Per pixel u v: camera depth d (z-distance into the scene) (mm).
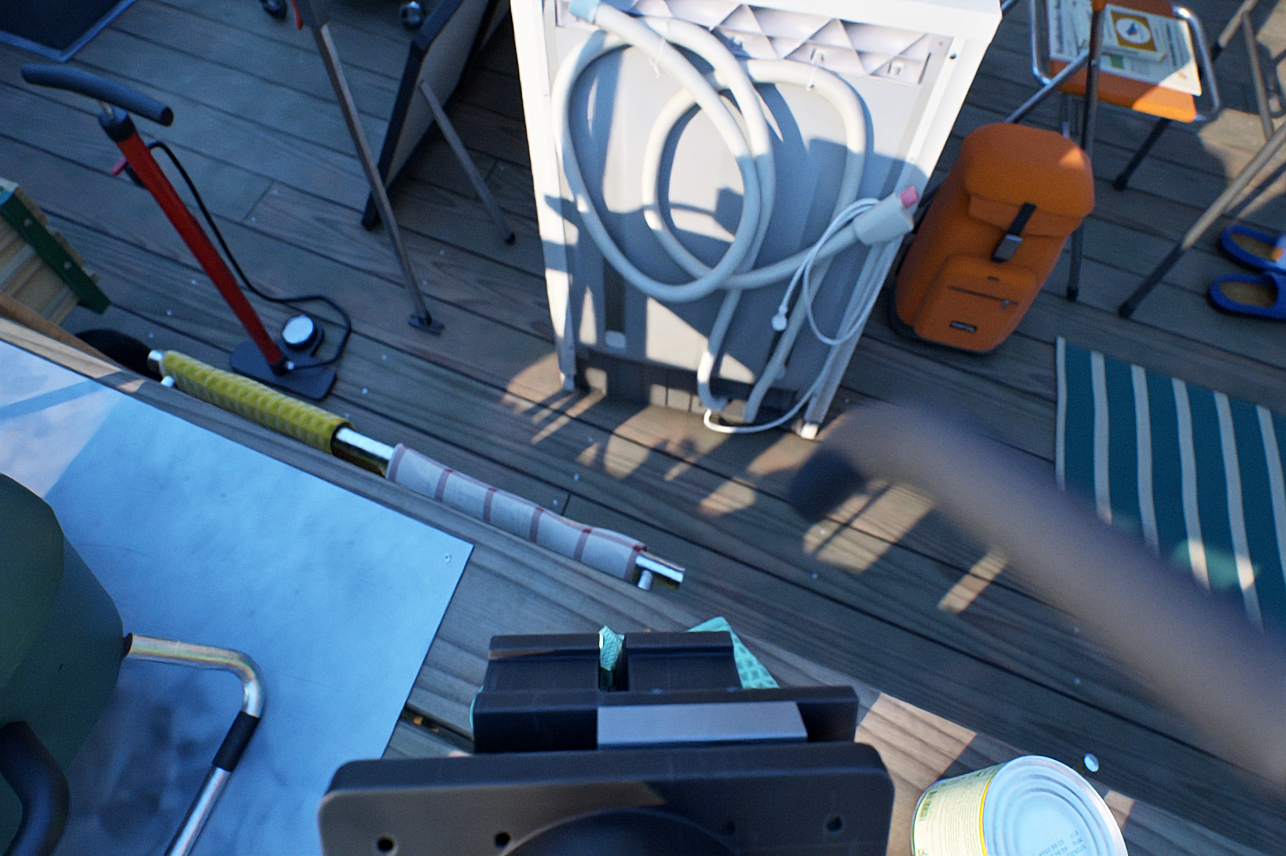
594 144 985
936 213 1421
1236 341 1682
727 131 861
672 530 1394
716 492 1437
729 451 1483
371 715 445
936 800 408
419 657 463
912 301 1527
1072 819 346
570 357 1410
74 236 1685
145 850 406
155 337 1558
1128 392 1592
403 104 1354
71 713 331
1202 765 1228
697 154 966
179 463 521
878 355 1618
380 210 1318
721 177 989
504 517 577
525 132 1924
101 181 1772
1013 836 341
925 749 451
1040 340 1661
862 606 1337
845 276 1096
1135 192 1914
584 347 1380
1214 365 1645
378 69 2025
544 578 493
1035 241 1338
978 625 1329
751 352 1295
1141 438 1538
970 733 457
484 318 1620
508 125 1935
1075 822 345
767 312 1198
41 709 310
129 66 1985
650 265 1160
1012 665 1296
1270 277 1716
